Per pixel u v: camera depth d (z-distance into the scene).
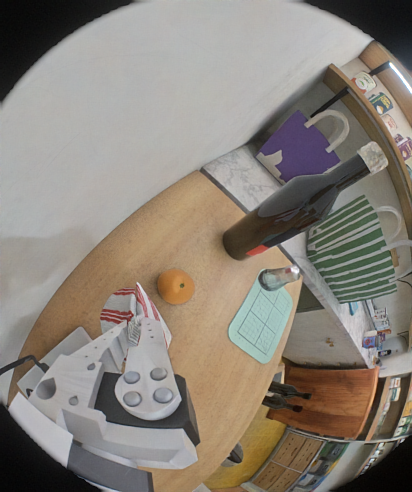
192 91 0.104
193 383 0.193
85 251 0.175
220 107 0.172
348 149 0.505
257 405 0.223
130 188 0.178
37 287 0.096
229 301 0.279
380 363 0.837
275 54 0.090
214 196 0.350
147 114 0.095
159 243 0.248
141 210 0.249
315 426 0.611
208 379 0.207
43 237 0.081
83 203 0.113
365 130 0.375
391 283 0.331
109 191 0.141
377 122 0.217
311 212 0.173
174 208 0.285
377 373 0.583
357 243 0.343
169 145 0.172
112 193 0.149
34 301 0.096
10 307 0.052
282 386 0.587
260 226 0.232
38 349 0.090
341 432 0.391
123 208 0.201
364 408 0.419
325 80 0.288
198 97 0.120
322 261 0.461
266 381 0.254
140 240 0.233
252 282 0.322
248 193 0.425
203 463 0.114
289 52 0.088
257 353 0.266
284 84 0.213
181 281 0.196
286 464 0.517
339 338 0.645
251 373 0.247
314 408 0.769
